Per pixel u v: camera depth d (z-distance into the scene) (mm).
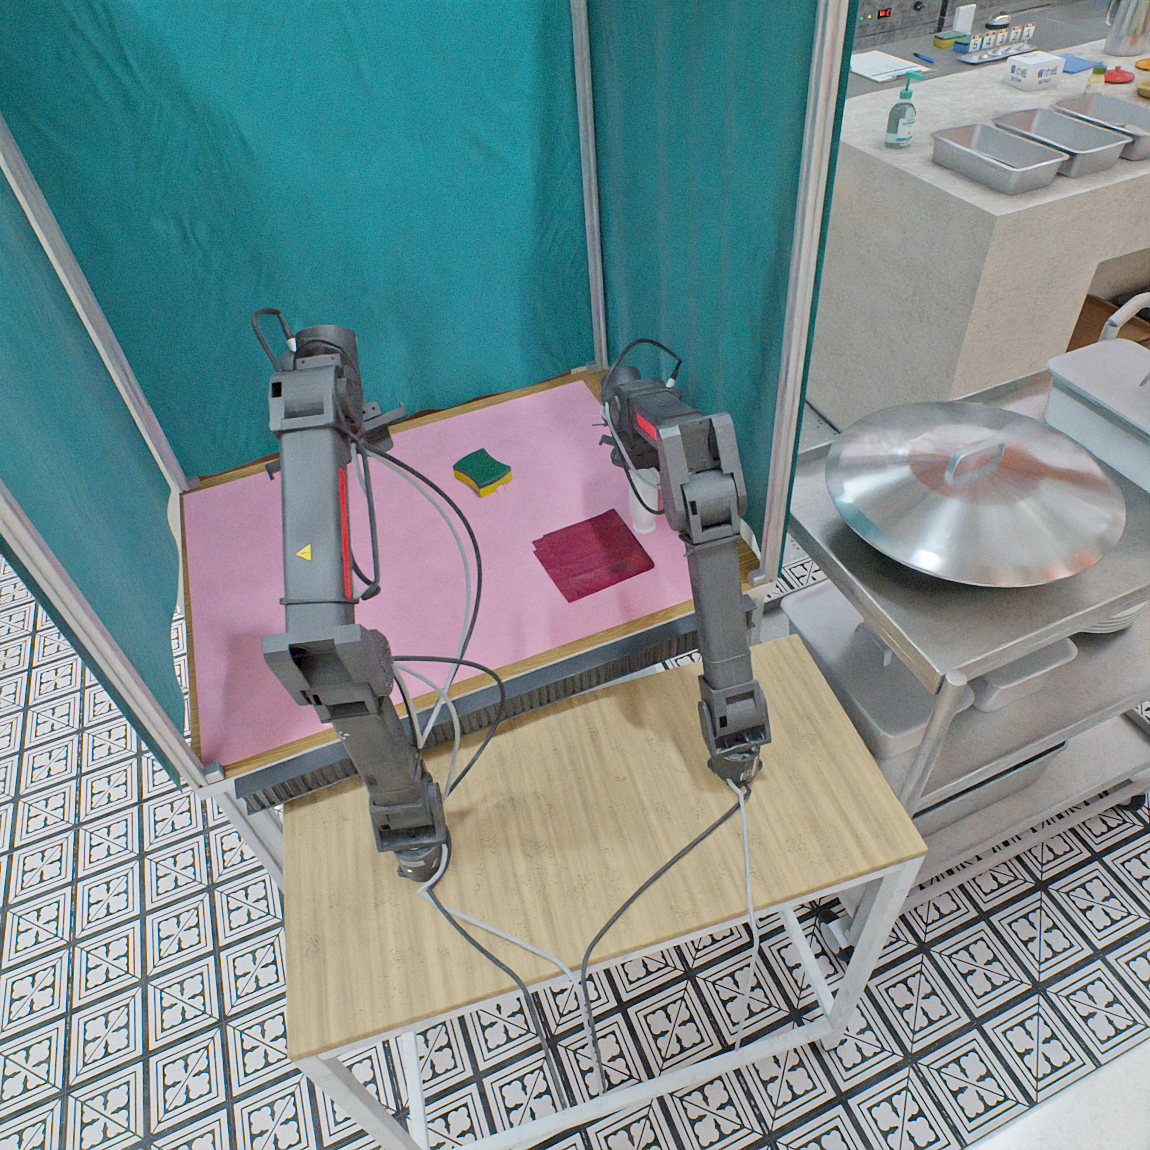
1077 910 1685
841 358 2673
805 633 1404
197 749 1085
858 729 1366
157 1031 1650
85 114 1112
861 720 1340
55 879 1899
